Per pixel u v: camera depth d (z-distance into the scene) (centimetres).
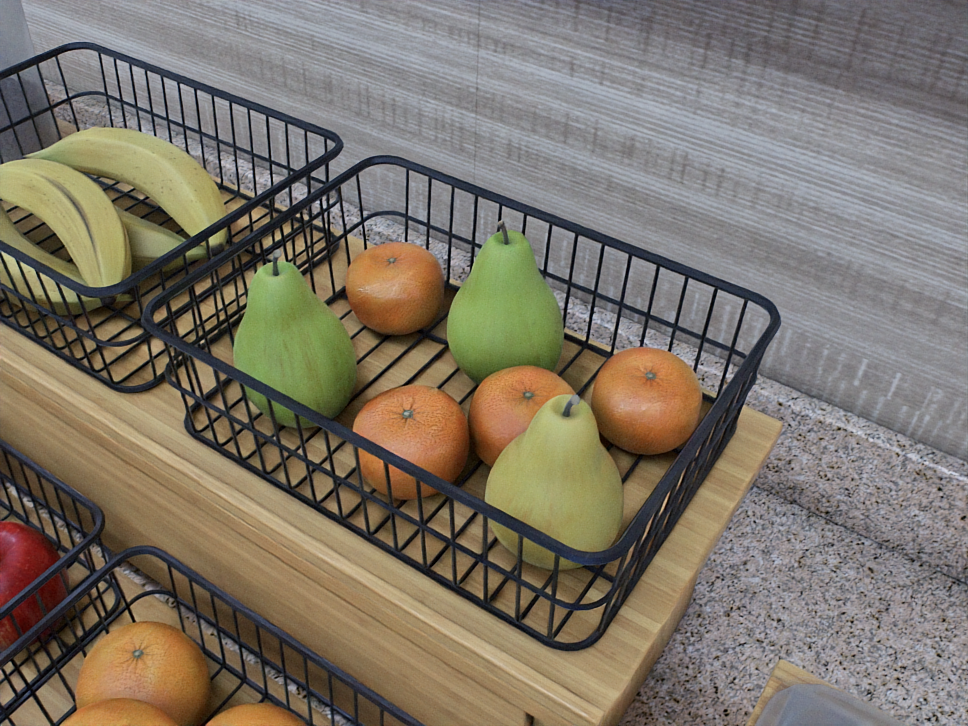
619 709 60.6
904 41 55.3
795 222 66.1
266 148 94.1
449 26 73.4
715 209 69.2
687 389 51.9
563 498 43.2
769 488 78.5
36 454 64.3
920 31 54.5
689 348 77.0
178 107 98.5
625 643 45.5
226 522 51.5
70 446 59.5
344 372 52.9
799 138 62.5
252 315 50.3
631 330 78.4
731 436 55.4
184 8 89.4
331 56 82.2
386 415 49.4
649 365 52.9
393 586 46.1
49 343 60.2
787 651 67.9
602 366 54.0
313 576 49.0
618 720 62.4
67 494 59.7
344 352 52.8
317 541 48.0
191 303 56.8
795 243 67.0
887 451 69.8
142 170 64.0
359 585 46.6
